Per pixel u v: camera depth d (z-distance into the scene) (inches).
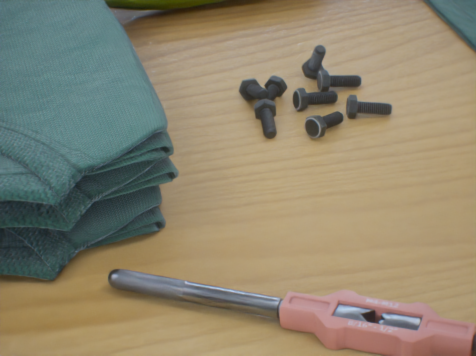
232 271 24.58
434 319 22.07
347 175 27.34
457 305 23.24
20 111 26.17
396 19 34.00
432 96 30.17
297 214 26.15
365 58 32.09
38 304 24.01
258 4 35.34
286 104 30.23
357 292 23.77
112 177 25.36
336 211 26.16
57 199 23.67
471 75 30.99
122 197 25.98
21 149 24.91
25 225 24.39
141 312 23.63
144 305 23.81
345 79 30.48
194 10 35.24
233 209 26.45
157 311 23.63
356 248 24.99
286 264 24.67
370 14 34.36
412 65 31.61
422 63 31.68
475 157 27.67
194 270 24.68
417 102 29.95
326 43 32.95
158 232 25.88
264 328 23.01
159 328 23.19
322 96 29.80
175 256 25.12
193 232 25.81
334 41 33.03
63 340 23.03
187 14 35.03
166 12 35.24
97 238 25.13
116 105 25.85
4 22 29.85
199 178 27.58
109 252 25.37
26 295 24.28
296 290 23.94
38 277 24.47
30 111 26.16
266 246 25.23
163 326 23.23
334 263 24.61
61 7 30.12
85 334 23.15
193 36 33.78
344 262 24.61
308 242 25.27
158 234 25.82
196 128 29.48
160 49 33.22
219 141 28.90
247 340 22.74
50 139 25.14
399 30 33.40
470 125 28.88
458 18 33.34
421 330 21.83
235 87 31.12
